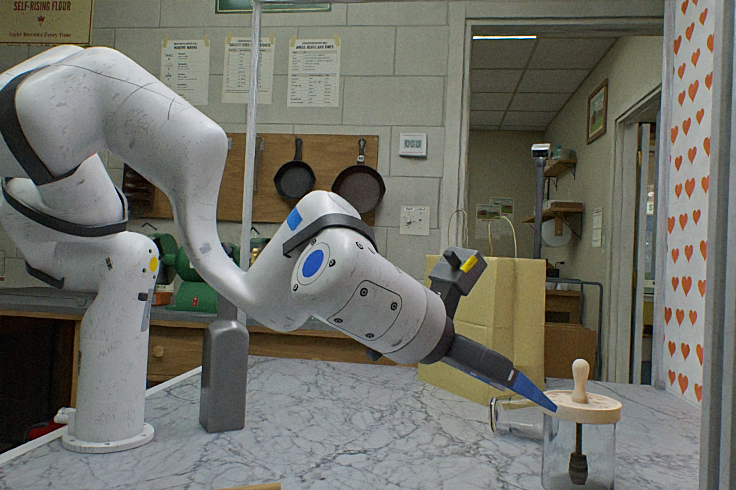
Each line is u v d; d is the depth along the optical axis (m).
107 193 0.735
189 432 0.882
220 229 2.298
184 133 0.504
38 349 2.392
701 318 1.186
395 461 0.798
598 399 0.745
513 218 6.263
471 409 1.096
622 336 3.520
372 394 1.177
